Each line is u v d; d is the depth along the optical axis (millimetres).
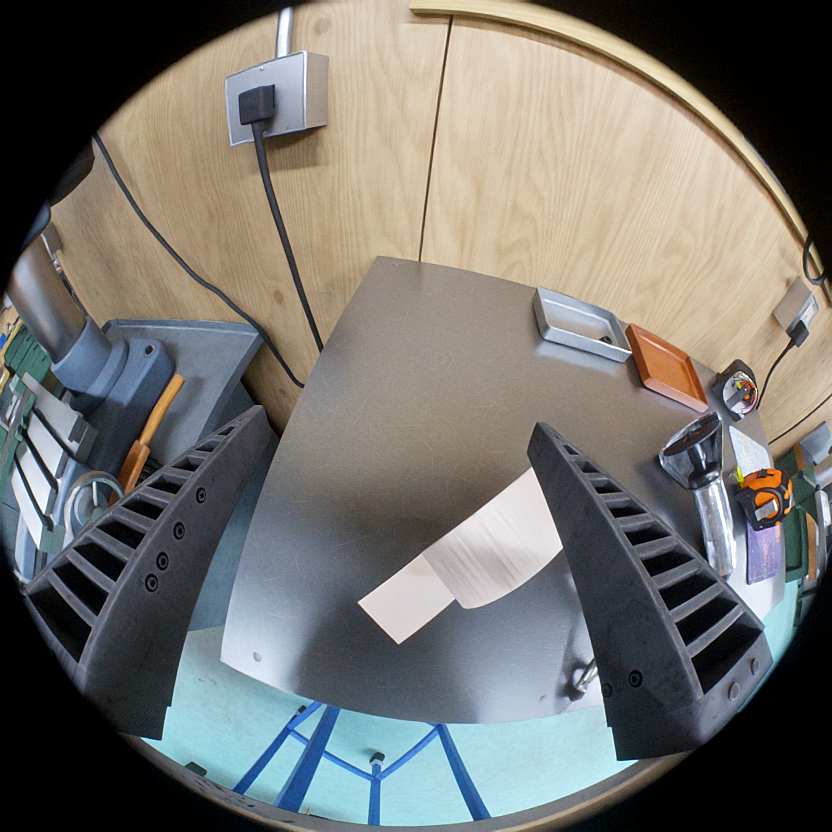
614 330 324
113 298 448
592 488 69
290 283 424
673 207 179
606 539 57
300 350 578
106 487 281
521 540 114
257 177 252
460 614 164
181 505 52
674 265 245
